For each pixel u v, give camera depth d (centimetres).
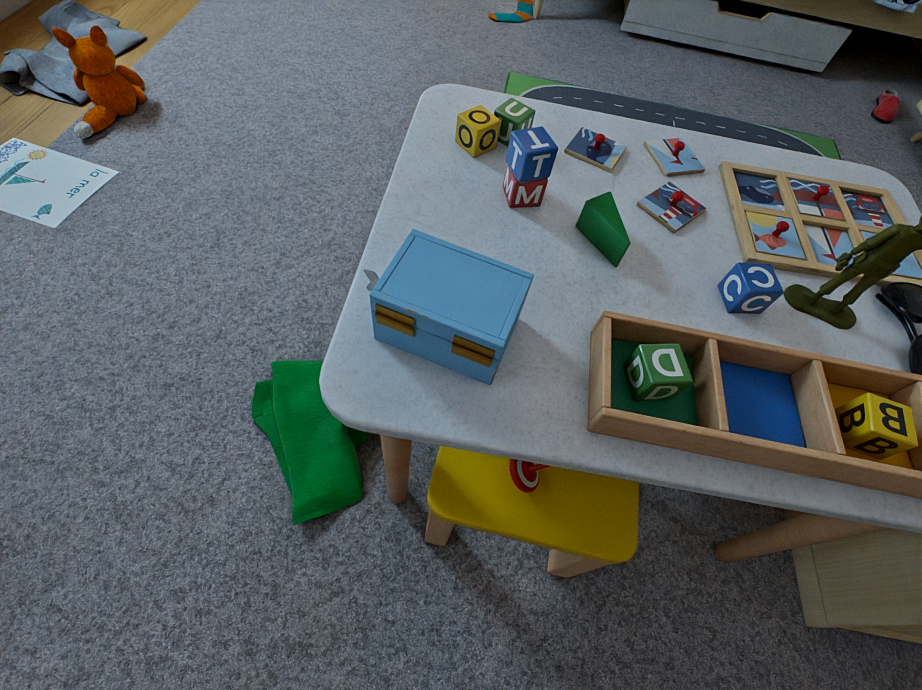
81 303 96.5
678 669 74.9
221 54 147.0
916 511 41.9
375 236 51.5
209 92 136.6
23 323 92.7
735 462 42.4
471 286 40.5
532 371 44.9
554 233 54.9
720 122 158.5
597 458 41.0
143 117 127.8
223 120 130.9
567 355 46.3
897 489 41.6
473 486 59.4
